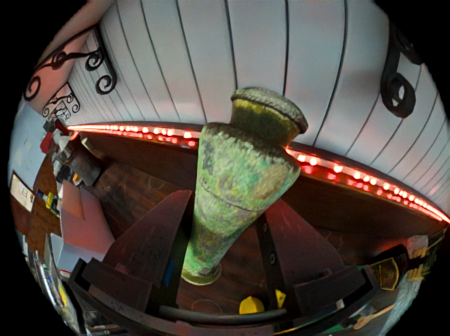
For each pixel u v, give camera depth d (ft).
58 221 3.430
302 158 0.474
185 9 0.175
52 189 3.165
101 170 1.675
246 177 0.178
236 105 0.209
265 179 0.178
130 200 1.315
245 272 0.880
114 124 0.805
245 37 0.243
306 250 0.176
